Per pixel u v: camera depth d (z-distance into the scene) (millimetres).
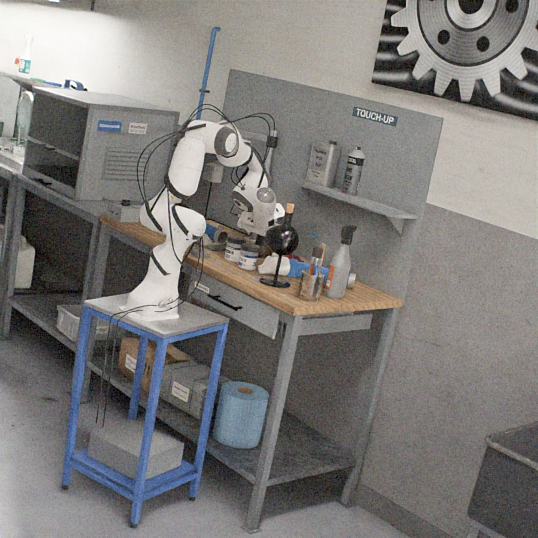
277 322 3330
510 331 3282
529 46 3155
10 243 5036
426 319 3564
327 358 3953
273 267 3628
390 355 3698
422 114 3541
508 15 3213
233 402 3621
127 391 4040
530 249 3216
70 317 4416
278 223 4142
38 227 5758
